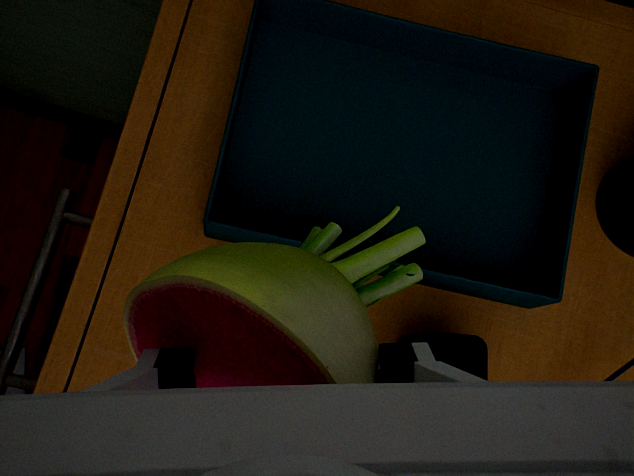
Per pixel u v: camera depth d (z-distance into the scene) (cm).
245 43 53.6
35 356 139.3
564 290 58.6
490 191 58.9
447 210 58.3
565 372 57.6
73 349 53.7
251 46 57.3
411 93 59.5
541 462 16.1
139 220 55.6
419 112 59.3
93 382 53.3
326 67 59.0
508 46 55.9
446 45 57.1
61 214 61.8
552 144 60.2
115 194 55.8
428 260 57.4
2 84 137.0
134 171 56.3
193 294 22.6
